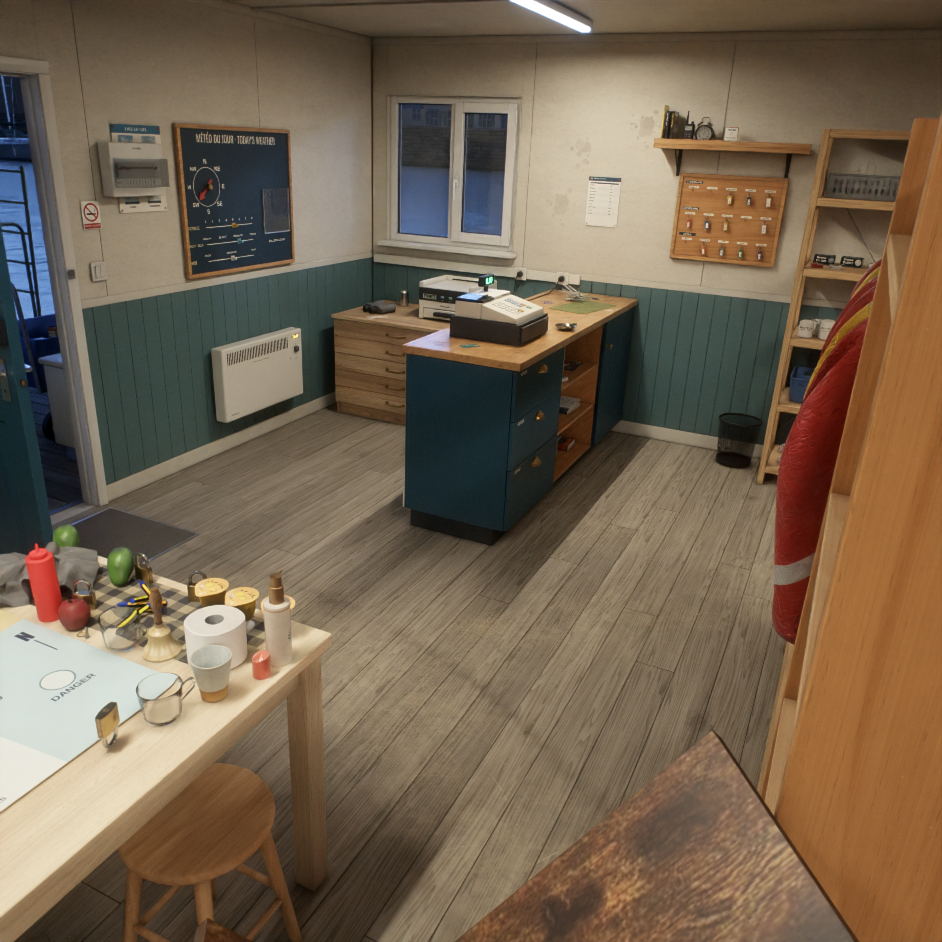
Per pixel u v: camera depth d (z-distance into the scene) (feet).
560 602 11.208
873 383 3.950
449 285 17.631
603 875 2.345
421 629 10.440
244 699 5.270
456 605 11.022
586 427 16.191
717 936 1.997
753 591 11.720
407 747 8.384
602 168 16.492
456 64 17.122
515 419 11.880
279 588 5.432
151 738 4.894
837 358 5.388
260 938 6.315
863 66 14.020
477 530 12.730
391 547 12.523
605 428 16.864
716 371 16.783
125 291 13.108
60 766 4.621
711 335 16.594
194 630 5.430
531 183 17.234
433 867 7.006
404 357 17.295
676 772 2.407
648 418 17.754
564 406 15.314
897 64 13.801
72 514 13.124
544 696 9.265
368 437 17.151
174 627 5.974
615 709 9.101
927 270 1.652
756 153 15.176
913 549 1.837
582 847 2.464
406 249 19.046
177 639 5.859
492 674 9.608
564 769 8.184
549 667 9.789
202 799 5.661
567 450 15.858
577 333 13.634
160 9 12.648
